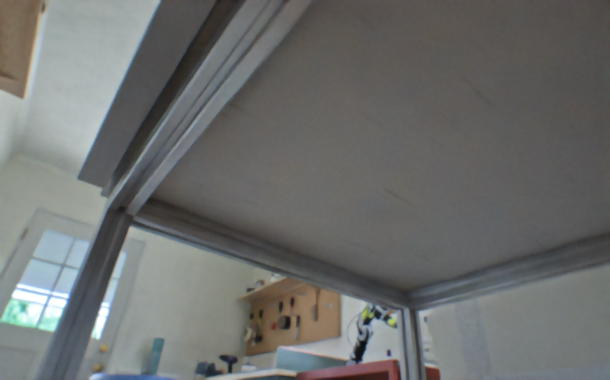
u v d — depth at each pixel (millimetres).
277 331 3327
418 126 349
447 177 413
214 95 287
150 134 358
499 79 299
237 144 382
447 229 512
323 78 307
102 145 369
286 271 591
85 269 397
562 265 529
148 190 403
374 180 424
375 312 2135
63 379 348
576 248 523
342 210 482
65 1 1972
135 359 3071
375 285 679
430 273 645
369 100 325
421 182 423
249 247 550
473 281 635
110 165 397
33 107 2652
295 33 274
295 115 344
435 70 295
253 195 462
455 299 663
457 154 379
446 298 656
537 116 331
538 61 283
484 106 324
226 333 3655
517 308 738
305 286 3253
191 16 250
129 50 2217
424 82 306
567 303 672
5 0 1265
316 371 2048
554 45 271
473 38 270
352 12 258
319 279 603
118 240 431
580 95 309
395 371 1669
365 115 340
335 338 2746
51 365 346
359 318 2155
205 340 3498
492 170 398
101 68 2337
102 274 406
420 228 513
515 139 357
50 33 2140
